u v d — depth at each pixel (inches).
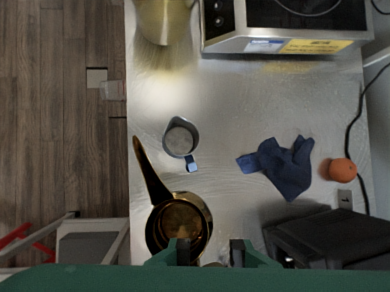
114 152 52.32
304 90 24.71
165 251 5.58
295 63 24.81
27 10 52.16
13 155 49.69
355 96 25.42
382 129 28.70
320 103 24.84
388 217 28.32
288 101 24.40
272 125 23.99
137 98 22.46
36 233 34.60
